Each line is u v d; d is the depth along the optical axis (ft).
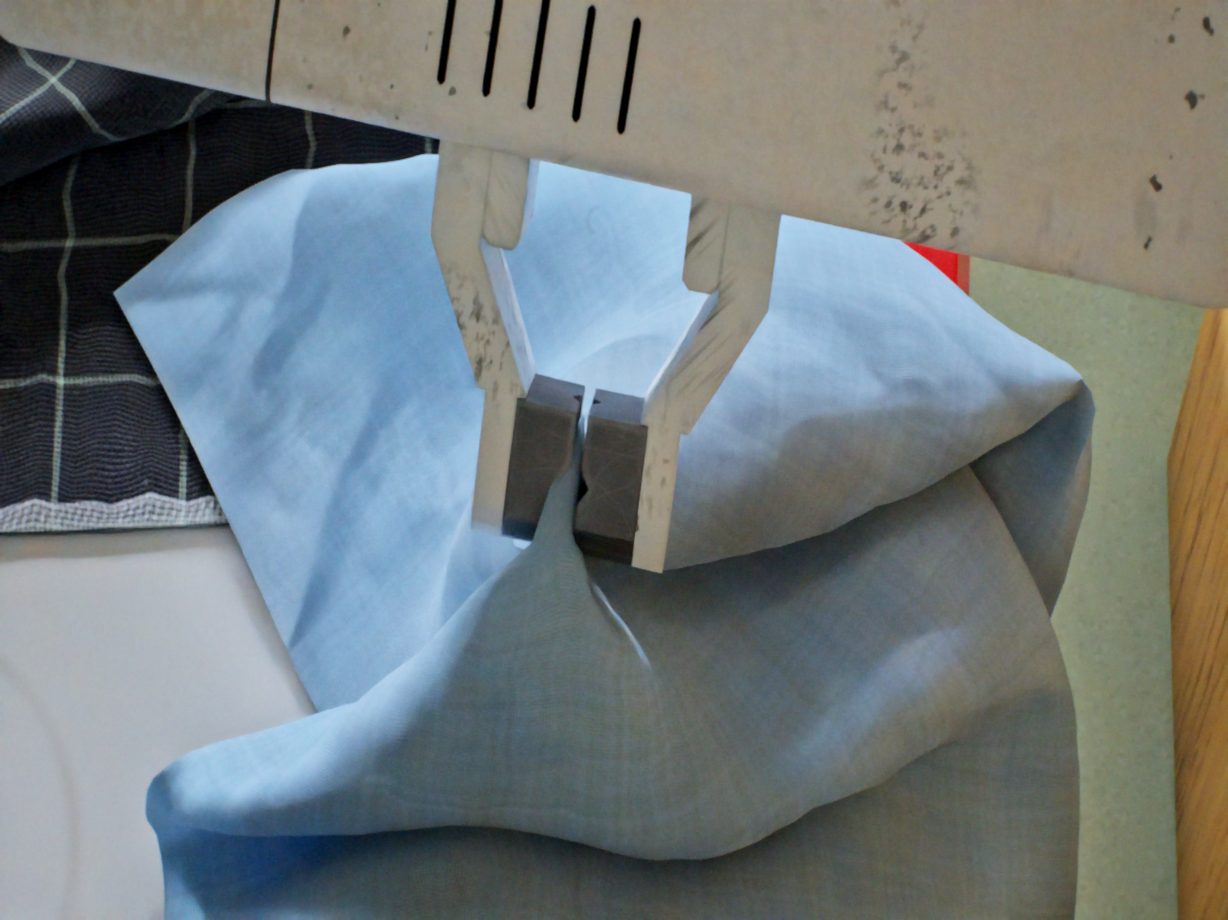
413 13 1.244
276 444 1.572
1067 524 1.579
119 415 1.588
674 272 1.532
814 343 1.478
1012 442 1.595
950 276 4.545
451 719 1.312
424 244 1.595
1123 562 1.908
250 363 1.589
